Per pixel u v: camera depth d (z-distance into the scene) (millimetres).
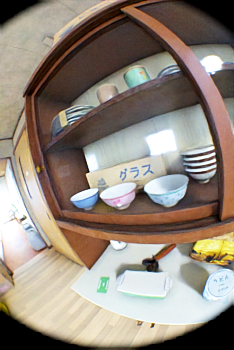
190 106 294
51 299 446
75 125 254
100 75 389
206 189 221
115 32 159
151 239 167
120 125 378
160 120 366
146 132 403
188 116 310
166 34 70
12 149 1429
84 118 236
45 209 1021
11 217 3482
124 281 243
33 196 1155
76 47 175
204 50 156
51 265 1085
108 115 252
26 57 351
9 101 687
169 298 138
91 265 395
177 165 374
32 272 844
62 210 349
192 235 128
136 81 194
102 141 506
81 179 521
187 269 225
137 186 385
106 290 242
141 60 316
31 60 411
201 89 88
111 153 498
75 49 182
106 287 257
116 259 425
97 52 243
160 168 335
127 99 191
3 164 2374
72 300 497
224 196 101
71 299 509
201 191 226
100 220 257
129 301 175
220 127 89
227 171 94
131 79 198
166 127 362
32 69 512
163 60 275
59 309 328
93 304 465
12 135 1369
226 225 94
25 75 526
